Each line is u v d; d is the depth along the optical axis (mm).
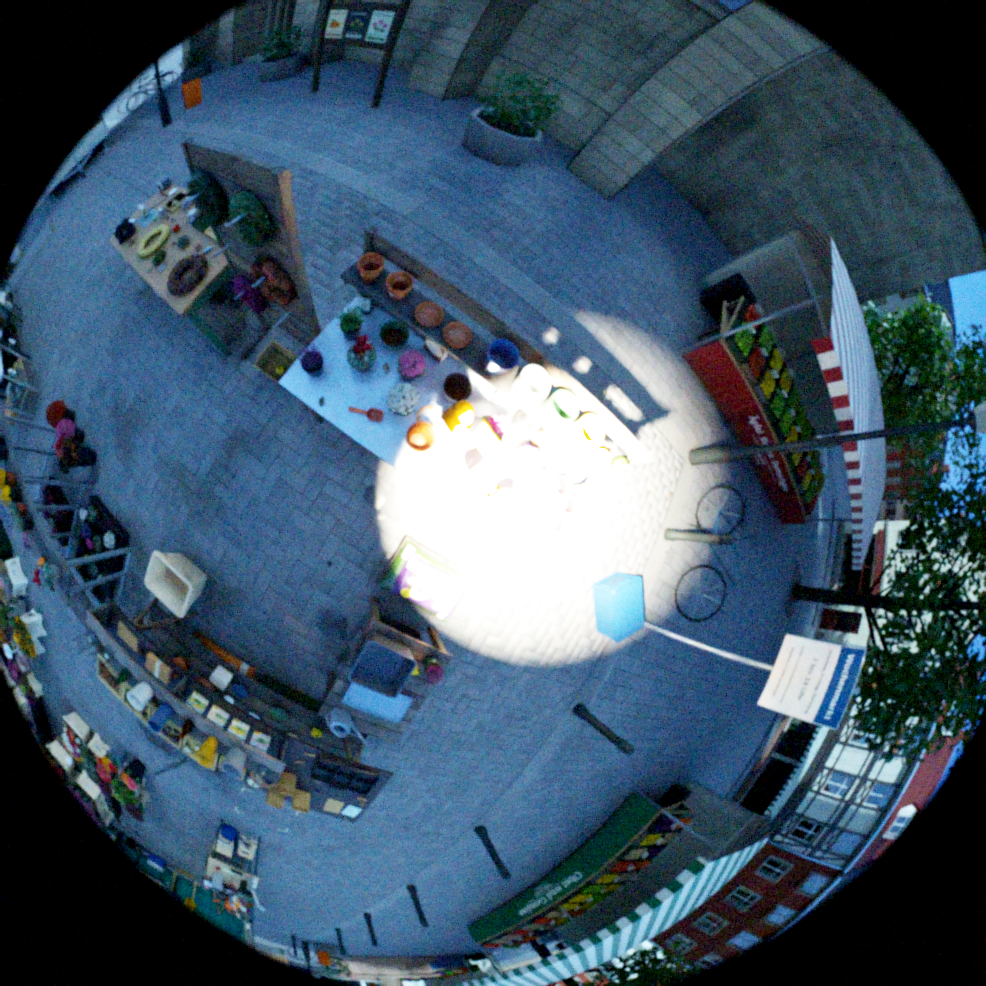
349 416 1331
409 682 1638
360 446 2124
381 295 1087
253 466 1782
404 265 1052
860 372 1736
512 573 2531
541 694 2563
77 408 852
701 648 2116
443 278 1041
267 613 1726
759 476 4513
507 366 1251
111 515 1096
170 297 900
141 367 1283
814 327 3342
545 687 2585
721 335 3032
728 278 3784
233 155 328
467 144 2581
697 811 2896
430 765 2054
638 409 3259
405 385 1267
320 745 1497
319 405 1268
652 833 2186
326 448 2021
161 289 855
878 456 2388
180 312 951
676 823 2203
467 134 2427
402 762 1958
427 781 2011
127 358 1186
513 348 1188
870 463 2169
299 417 1947
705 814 2702
